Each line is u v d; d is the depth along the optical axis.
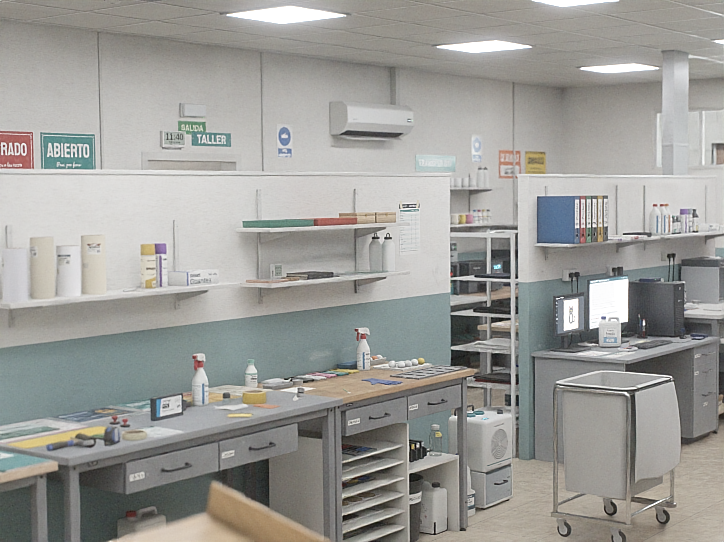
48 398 5.353
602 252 9.366
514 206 13.532
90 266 5.303
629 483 6.435
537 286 8.616
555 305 8.475
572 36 9.531
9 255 4.982
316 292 6.744
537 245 8.515
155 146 9.419
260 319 6.398
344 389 6.121
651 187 10.003
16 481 4.352
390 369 6.783
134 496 5.756
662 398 6.650
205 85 9.815
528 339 8.544
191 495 6.046
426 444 7.611
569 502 7.427
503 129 13.337
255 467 6.291
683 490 7.690
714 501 7.410
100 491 5.596
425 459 6.702
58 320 5.382
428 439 7.626
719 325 9.520
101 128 8.983
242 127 10.161
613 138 13.949
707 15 8.466
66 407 5.431
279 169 10.532
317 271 6.592
